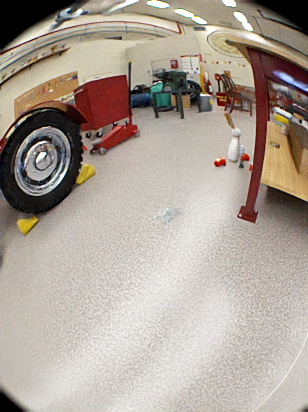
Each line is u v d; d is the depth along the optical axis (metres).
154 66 3.276
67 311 0.525
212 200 0.893
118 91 1.895
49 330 0.448
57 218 0.941
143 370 0.368
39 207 0.901
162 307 0.536
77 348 0.412
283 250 0.617
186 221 0.806
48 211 1.013
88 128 2.050
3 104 1.019
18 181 0.706
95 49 2.141
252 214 0.755
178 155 1.325
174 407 0.230
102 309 0.539
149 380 0.337
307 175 0.606
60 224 0.896
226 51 4.317
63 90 2.465
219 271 0.607
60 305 0.542
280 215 0.761
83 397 0.216
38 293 0.573
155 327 0.485
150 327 0.486
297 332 0.341
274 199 0.852
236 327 0.444
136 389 0.304
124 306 0.547
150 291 0.583
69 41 1.011
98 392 0.267
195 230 0.762
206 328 0.462
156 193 0.984
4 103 1.032
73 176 1.073
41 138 0.773
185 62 2.820
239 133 1.062
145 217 0.854
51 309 0.523
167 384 0.322
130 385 0.317
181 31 3.455
